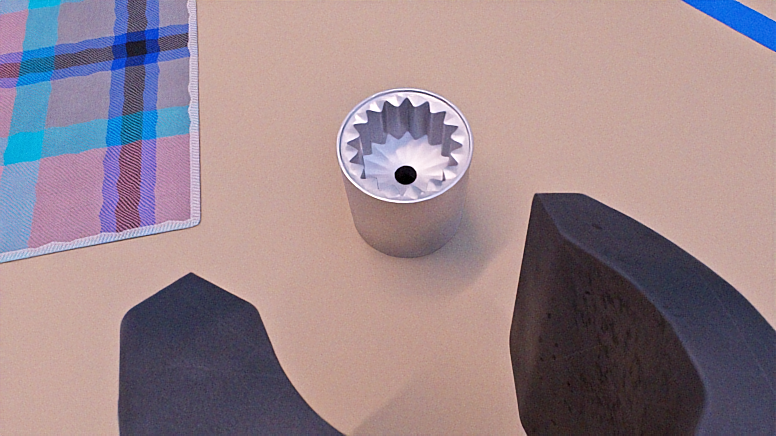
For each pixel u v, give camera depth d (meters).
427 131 0.211
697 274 0.099
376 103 0.195
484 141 0.244
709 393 0.076
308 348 0.206
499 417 0.193
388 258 0.221
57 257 0.228
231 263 0.223
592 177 0.233
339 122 0.252
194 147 0.248
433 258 0.220
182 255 0.226
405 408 0.195
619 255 0.105
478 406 0.195
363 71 0.265
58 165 0.247
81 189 0.241
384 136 0.209
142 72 0.269
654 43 0.264
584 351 0.117
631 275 0.099
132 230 0.231
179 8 0.287
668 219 0.223
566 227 0.117
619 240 0.111
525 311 0.149
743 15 0.269
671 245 0.109
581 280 0.112
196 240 0.228
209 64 0.271
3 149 0.252
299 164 0.243
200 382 0.083
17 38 0.282
